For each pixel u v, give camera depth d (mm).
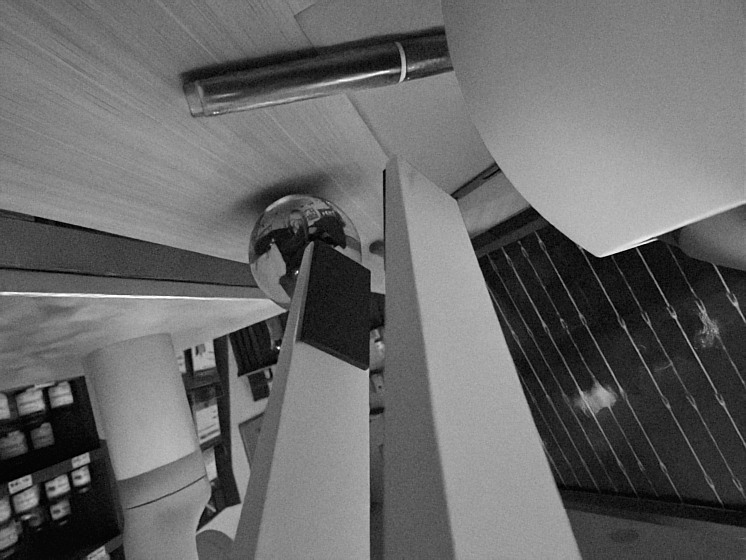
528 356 403
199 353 2406
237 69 169
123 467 466
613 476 387
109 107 166
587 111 58
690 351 298
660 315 303
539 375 403
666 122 51
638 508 371
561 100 61
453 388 56
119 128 180
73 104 159
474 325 70
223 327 636
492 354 69
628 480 377
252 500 76
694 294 282
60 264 282
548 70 60
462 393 56
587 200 71
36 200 210
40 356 422
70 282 283
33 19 123
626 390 345
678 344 302
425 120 262
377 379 4973
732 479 312
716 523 323
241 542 72
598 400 368
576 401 384
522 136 73
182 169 227
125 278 329
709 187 53
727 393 291
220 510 2463
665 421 331
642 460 359
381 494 5007
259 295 520
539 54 60
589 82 56
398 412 55
